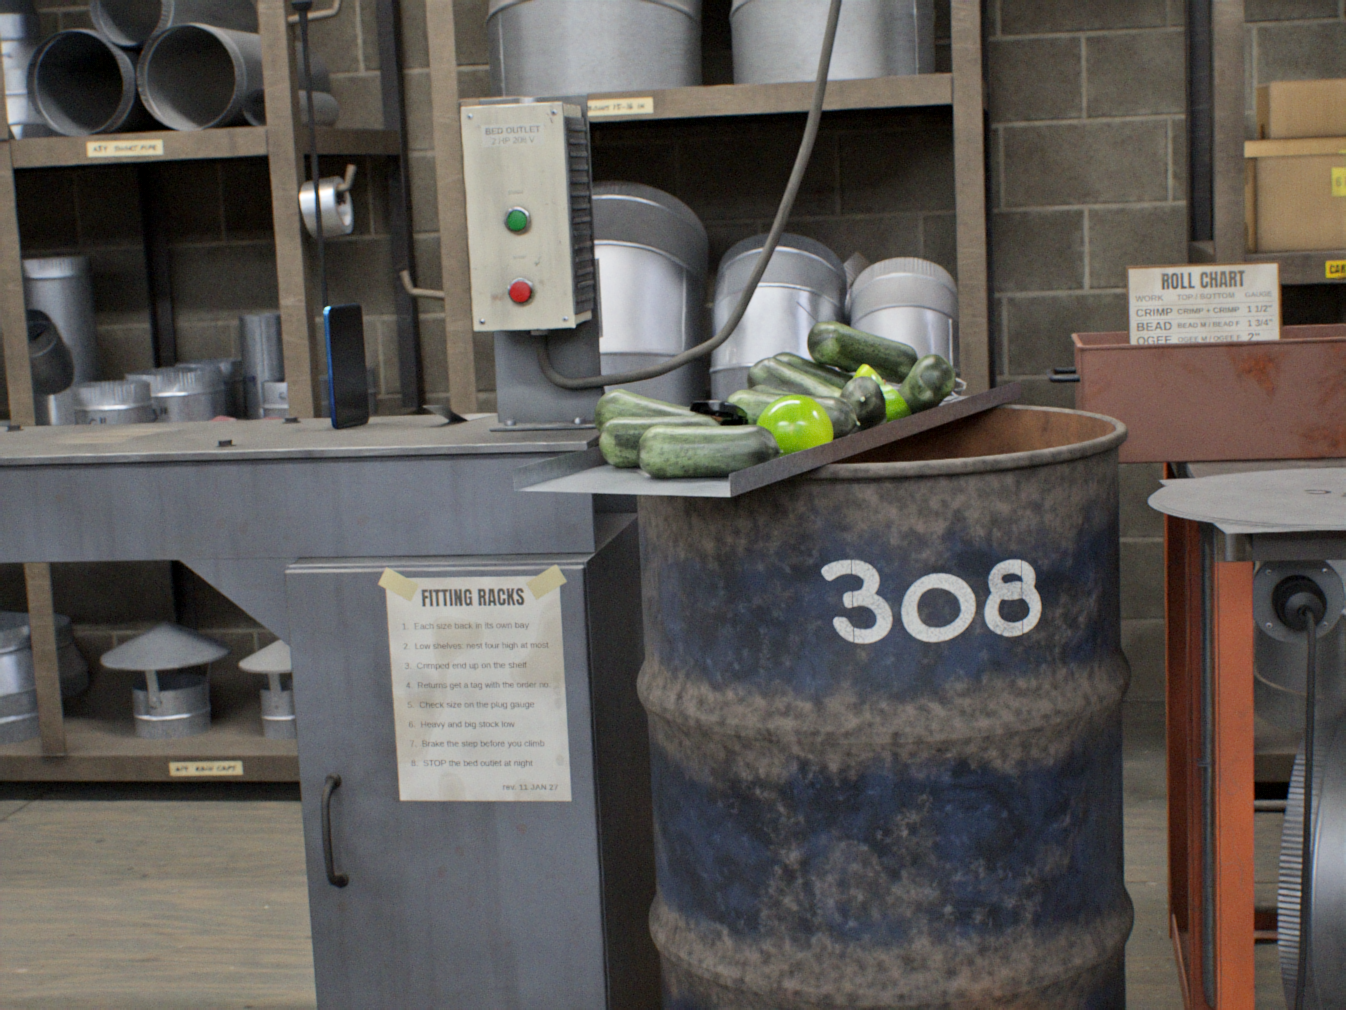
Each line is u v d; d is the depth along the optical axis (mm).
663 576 2412
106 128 4153
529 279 2656
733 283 4105
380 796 2677
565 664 2611
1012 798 2316
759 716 2316
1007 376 4679
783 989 2349
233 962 3381
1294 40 4469
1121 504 4680
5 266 4155
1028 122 4586
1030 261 4628
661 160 4721
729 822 2371
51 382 4666
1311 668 2283
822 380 2555
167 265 4877
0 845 4059
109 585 5091
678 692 2407
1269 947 3241
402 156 4713
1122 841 2504
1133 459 2709
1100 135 4562
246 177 4877
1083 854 2389
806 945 2340
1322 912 2684
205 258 4923
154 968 3370
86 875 3854
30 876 3863
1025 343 4658
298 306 4073
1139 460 2708
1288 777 3921
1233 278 2856
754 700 2324
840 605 2266
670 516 2381
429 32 3949
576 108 2699
